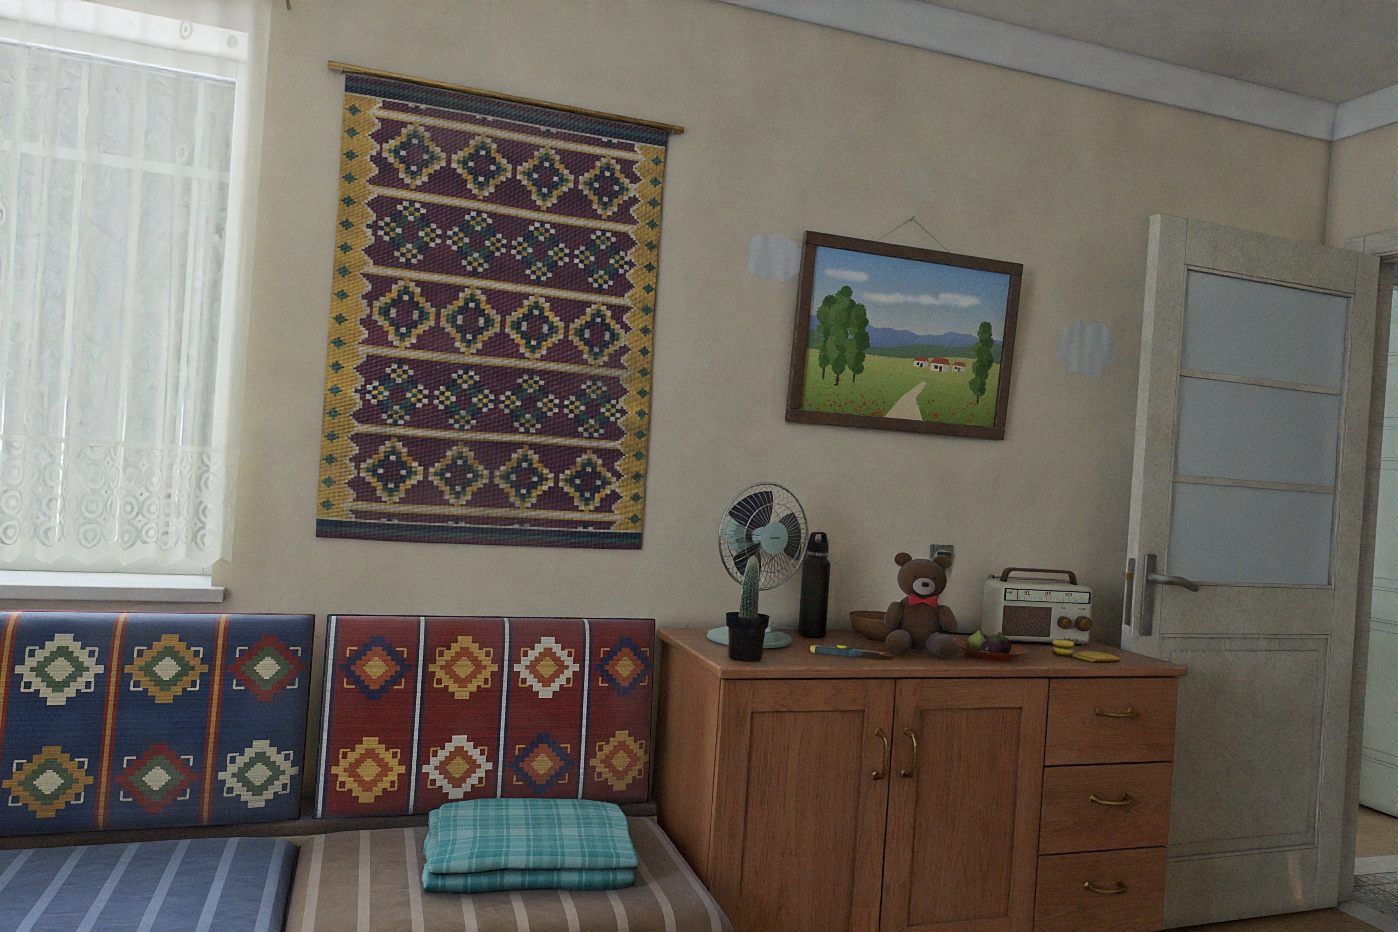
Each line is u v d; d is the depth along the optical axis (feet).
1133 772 8.031
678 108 8.246
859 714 7.237
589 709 7.507
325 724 6.981
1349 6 8.282
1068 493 9.610
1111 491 9.776
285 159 7.277
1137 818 8.053
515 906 5.851
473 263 7.690
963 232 9.165
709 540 8.415
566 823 6.515
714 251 8.376
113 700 6.481
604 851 6.157
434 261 7.596
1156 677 8.115
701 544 8.393
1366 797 13.459
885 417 8.854
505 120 7.753
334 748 6.949
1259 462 9.553
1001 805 7.655
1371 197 10.151
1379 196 10.071
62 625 6.458
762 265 8.518
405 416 7.555
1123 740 7.992
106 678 6.474
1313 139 10.534
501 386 7.786
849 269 8.644
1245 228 10.259
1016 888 7.684
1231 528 9.443
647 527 8.234
